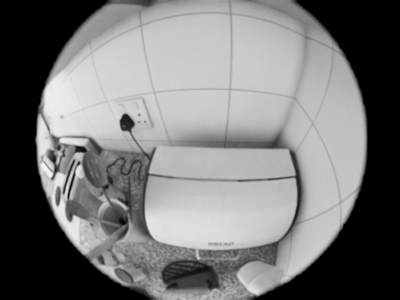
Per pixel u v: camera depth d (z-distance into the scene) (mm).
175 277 174
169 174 275
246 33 187
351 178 66
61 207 250
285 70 233
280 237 213
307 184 214
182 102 342
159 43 216
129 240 198
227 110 351
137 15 144
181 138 452
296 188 226
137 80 289
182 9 150
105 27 130
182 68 268
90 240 213
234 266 225
